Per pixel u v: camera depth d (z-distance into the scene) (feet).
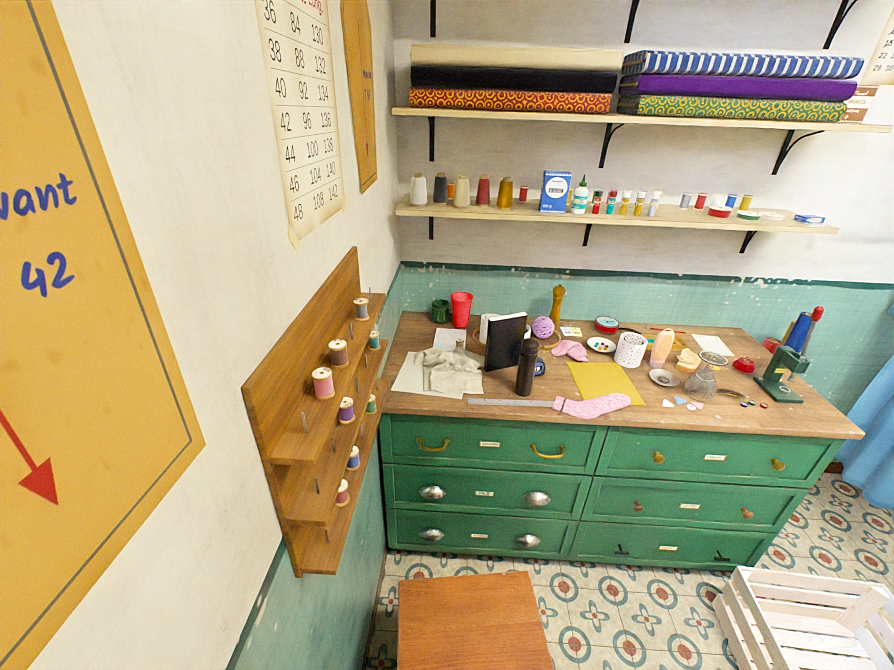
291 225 2.018
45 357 0.845
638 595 5.379
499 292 5.817
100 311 0.967
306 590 2.509
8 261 0.767
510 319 4.495
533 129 4.747
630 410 4.238
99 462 0.986
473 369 4.729
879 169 4.778
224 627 1.596
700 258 5.422
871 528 6.345
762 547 5.111
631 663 4.724
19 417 0.800
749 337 5.654
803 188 4.923
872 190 4.896
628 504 4.867
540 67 3.828
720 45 4.263
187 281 1.278
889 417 5.531
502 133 4.784
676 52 3.705
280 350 1.876
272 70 1.744
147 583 1.172
